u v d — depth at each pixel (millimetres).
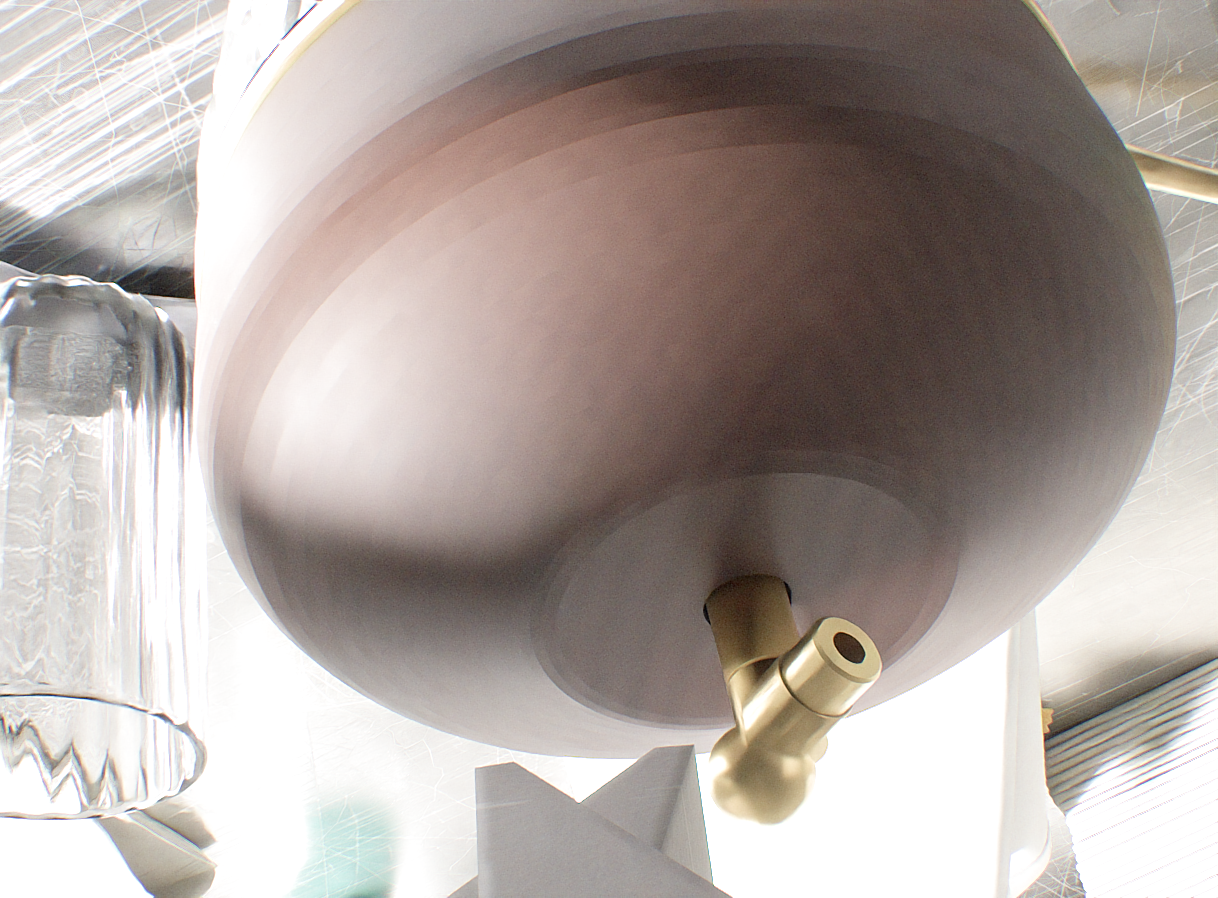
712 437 198
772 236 193
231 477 217
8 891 575
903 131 194
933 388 203
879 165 193
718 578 212
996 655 493
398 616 220
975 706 502
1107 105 438
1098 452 224
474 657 222
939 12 202
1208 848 574
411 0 209
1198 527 557
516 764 74
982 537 218
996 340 204
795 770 201
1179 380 510
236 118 227
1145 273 215
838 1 196
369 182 196
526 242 192
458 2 204
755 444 199
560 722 234
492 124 191
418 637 223
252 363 207
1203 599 584
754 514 206
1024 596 240
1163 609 584
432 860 618
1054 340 209
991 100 198
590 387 197
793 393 198
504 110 191
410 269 195
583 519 203
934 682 498
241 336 207
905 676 241
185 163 409
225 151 229
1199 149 452
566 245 192
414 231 194
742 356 196
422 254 194
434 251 194
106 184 410
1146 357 221
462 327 196
